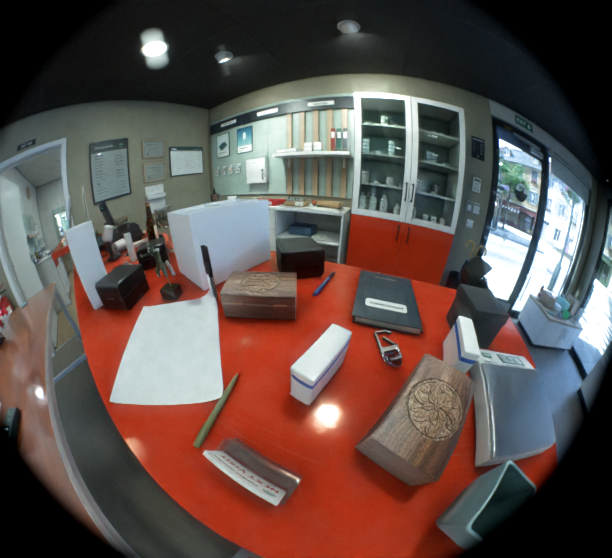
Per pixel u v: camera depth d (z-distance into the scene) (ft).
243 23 1.467
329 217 6.702
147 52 1.335
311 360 0.674
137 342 0.925
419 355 0.887
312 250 1.620
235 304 1.189
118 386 0.605
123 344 0.882
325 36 2.061
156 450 0.396
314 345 0.743
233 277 1.325
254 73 4.012
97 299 1.148
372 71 3.395
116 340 0.895
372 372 0.838
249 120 6.056
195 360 0.891
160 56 1.745
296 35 2.091
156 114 4.462
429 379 0.555
